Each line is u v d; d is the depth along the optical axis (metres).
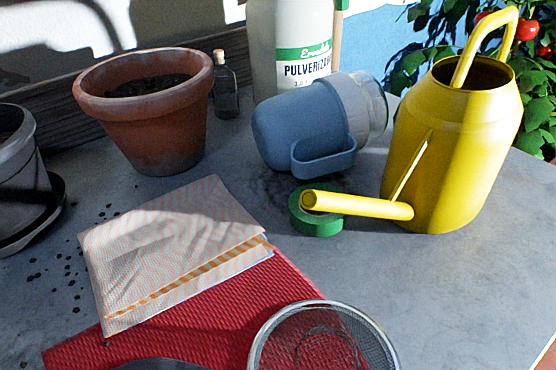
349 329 0.261
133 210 0.353
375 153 0.440
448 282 0.292
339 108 0.367
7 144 0.288
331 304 0.281
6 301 0.296
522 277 0.291
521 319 0.262
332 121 0.367
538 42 1.505
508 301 0.275
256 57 0.468
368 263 0.311
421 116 0.270
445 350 0.248
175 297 0.286
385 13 0.803
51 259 0.331
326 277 0.302
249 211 0.370
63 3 0.430
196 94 0.355
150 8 0.498
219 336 0.265
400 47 0.910
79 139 0.485
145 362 0.249
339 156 0.353
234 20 0.589
